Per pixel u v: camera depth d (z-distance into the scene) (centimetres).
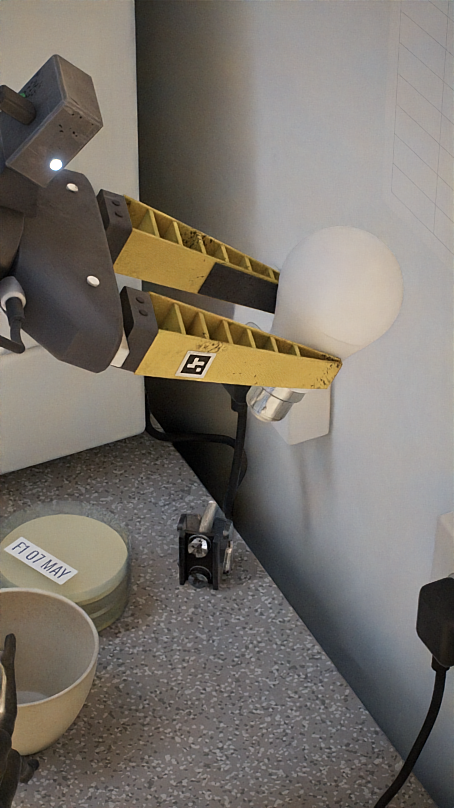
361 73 119.3
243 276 104.6
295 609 152.7
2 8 124.5
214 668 133.8
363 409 132.0
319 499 142.7
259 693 132.1
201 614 137.6
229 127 139.3
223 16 135.1
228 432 155.4
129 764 127.5
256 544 156.4
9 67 127.1
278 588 139.7
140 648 135.2
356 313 100.6
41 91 93.4
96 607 135.3
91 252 97.5
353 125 122.2
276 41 128.7
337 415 136.0
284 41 127.6
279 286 102.7
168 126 149.5
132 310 96.1
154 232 102.8
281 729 129.7
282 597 138.9
